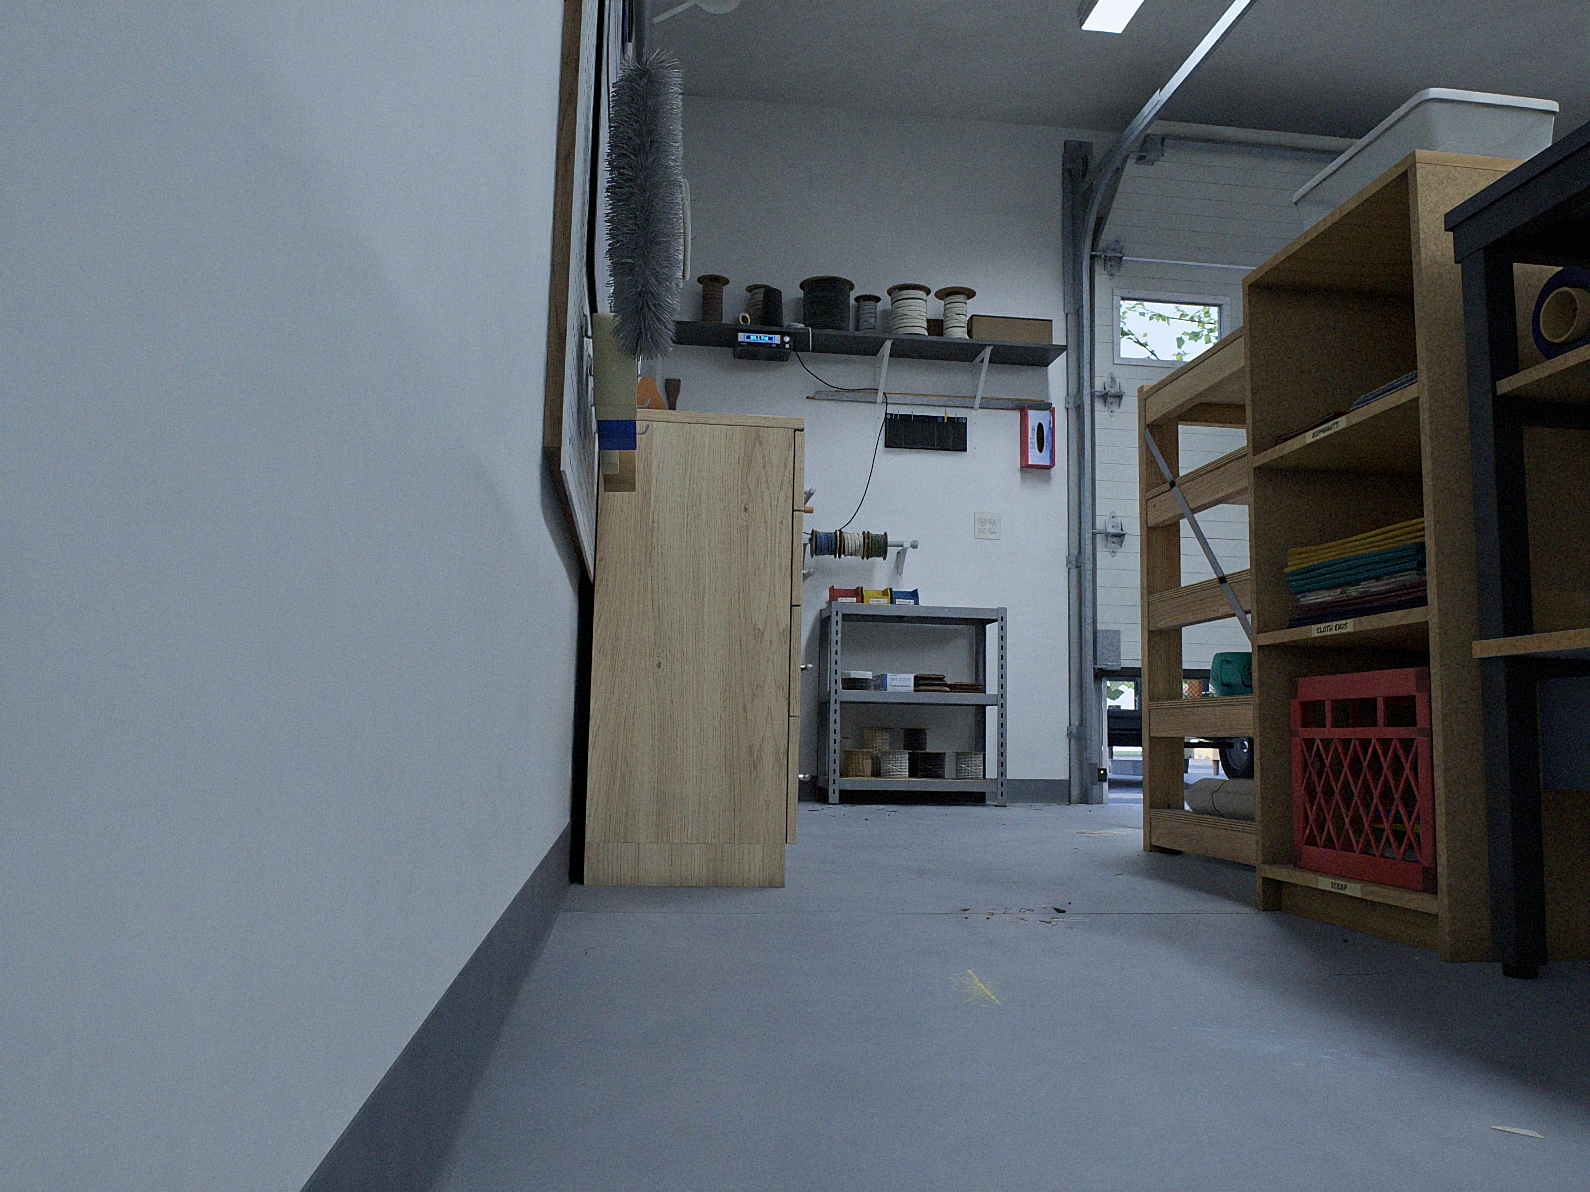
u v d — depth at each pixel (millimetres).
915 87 5145
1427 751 1499
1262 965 1369
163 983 260
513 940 1047
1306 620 1794
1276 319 1940
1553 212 1297
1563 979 1303
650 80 1320
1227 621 5201
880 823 3641
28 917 199
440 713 628
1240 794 2459
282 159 323
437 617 608
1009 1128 772
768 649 2061
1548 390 1350
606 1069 891
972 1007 1128
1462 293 1427
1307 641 1783
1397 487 1934
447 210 591
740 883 2011
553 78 1170
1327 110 5235
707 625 2052
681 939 1476
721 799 2023
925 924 1639
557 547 1489
